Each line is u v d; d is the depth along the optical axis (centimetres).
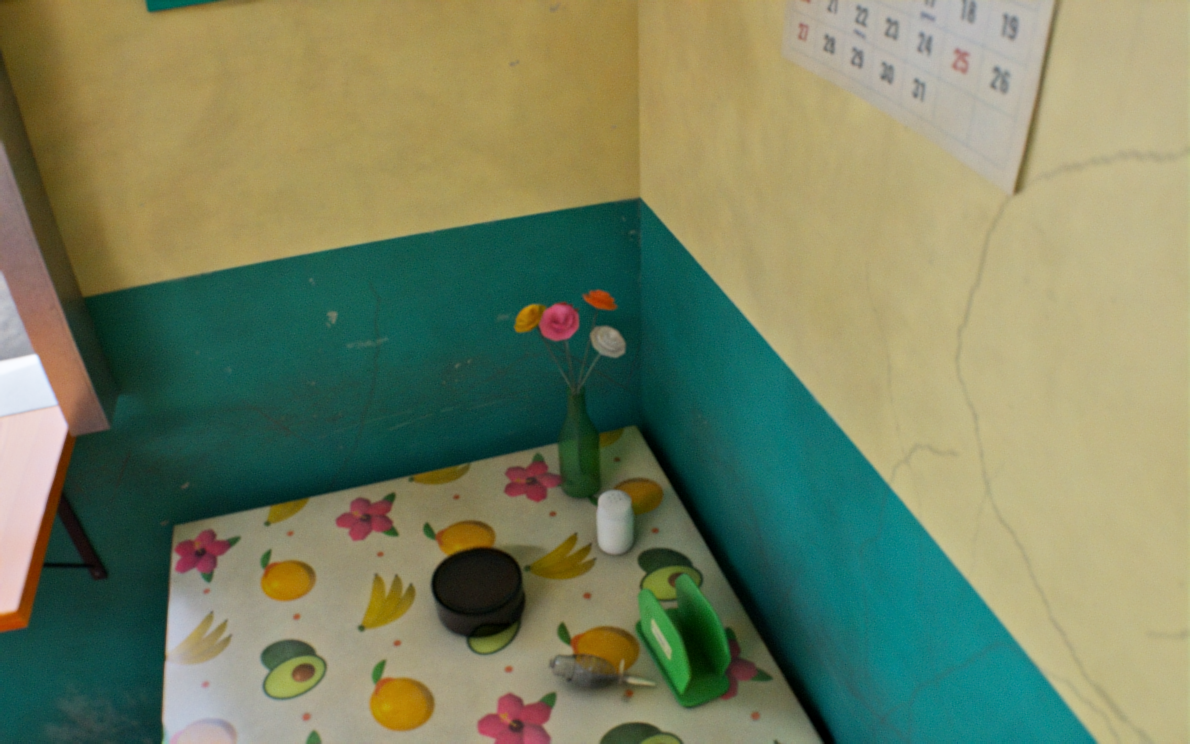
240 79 94.2
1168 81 36.5
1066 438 48.5
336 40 95.4
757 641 98.6
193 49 90.6
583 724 90.1
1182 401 39.4
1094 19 40.0
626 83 109.2
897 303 64.0
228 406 116.1
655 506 118.3
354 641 99.8
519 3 99.6
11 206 84.7
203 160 97.7
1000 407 54.2
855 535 77.1
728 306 96.4
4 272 88.1
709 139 92.1
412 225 110.7
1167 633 42.2
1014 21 45.3
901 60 56.8
